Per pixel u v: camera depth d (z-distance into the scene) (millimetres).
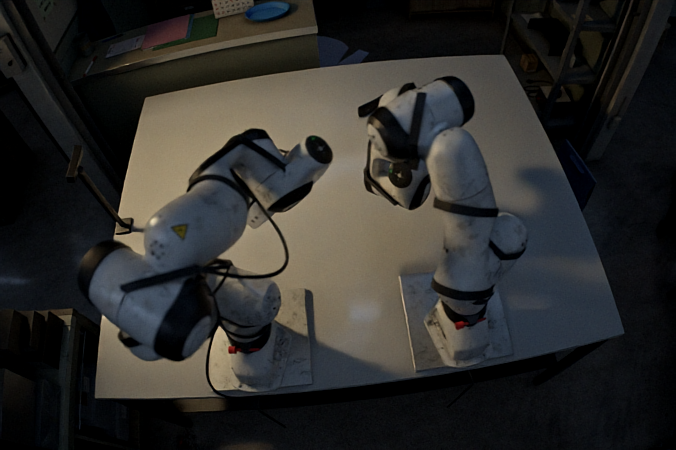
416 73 1743
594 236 2120
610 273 2004
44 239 2373
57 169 2670
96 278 552
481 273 837
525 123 1569
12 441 878
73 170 1121
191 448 1737
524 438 1657
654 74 2796
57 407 1111
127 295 543
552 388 1753
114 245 586
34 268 2271
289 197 863
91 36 1864
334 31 3153
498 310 1192
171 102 1771
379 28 3140
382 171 1182
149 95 1860
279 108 1687
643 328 1832
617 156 2385
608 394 1698
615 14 1768
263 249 1369
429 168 787
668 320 1831
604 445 1581
